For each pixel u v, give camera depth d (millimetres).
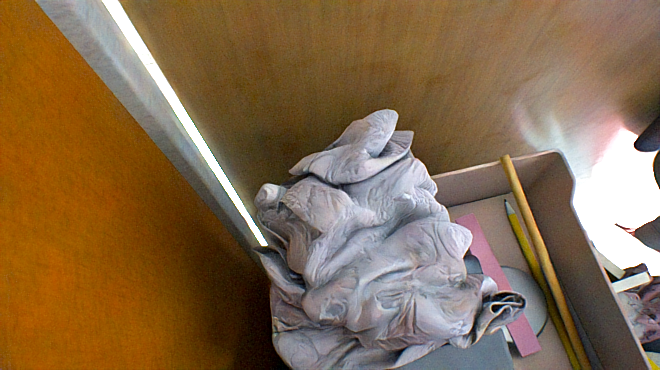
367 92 394
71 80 179
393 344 226
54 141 153
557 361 364
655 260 1478
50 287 129
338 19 300
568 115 583
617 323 328
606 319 340
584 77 491
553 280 345
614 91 552
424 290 214
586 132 669
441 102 450
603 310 341
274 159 463
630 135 748
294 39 306
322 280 212
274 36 298
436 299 210
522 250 400
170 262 243
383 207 238
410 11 313
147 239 217
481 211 415
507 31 368
